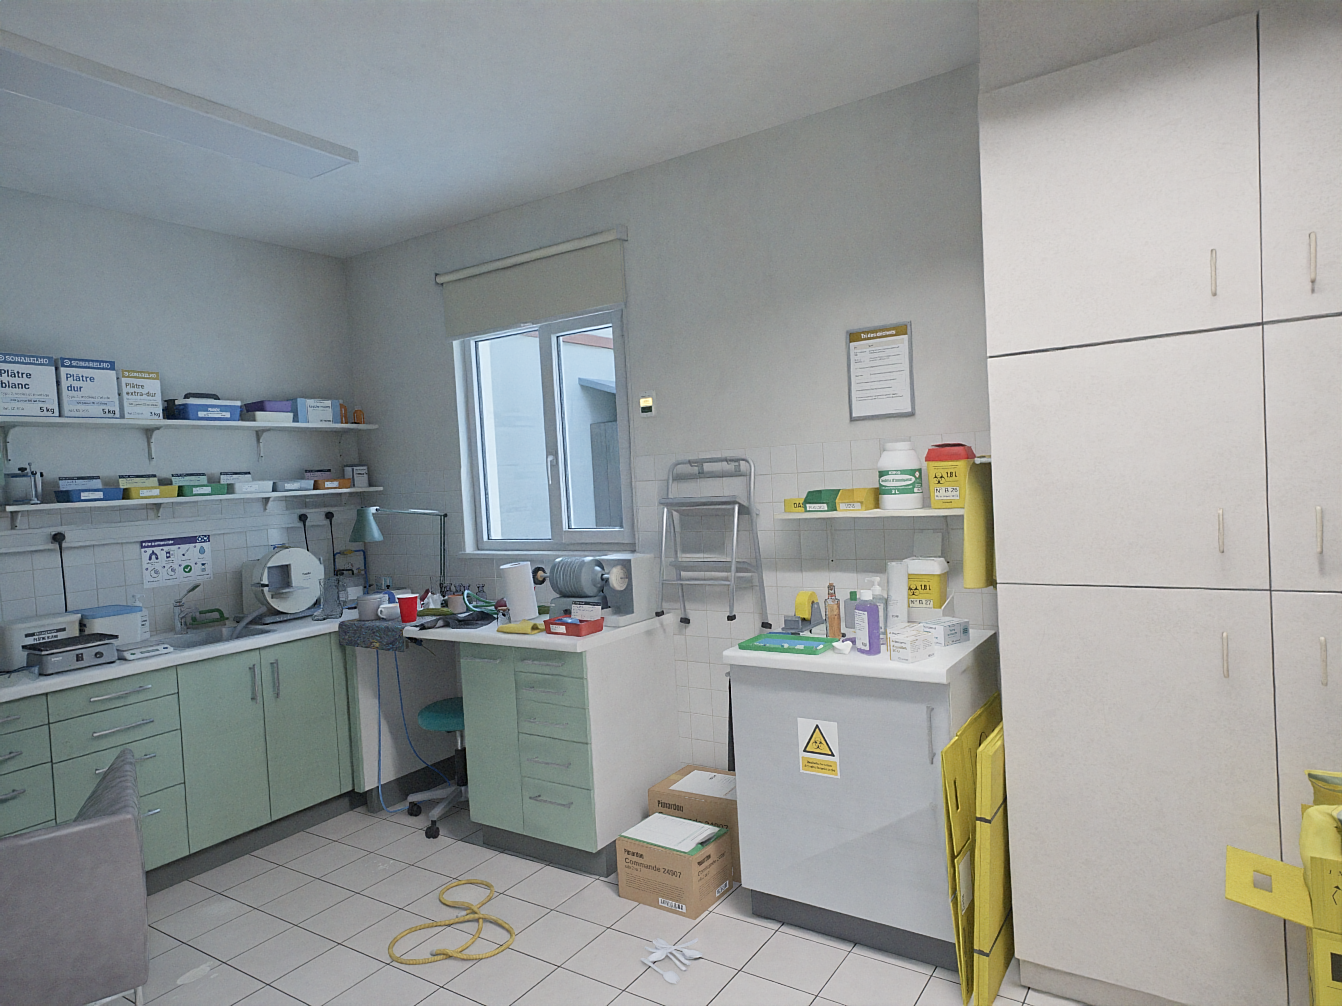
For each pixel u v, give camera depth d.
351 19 2.300
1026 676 2.280
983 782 2.234
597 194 3.635
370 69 2.573
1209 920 2.084
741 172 3.246
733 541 3.130
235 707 3.457
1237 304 1.974
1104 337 2.127
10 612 3.342
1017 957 2.342
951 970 2.467
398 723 4.016
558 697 3.138
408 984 2.554
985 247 2.270
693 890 2.810
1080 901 2.243
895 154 2.914
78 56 2.425
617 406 3.702
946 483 2.738
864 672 2.461
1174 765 2.102
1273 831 2.001
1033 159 2.193
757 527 3.293
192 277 3.953
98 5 2.190
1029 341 2.224
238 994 2.564
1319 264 1.889
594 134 3.138
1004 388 2.265
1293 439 1.932
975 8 2.426
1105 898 2.209
